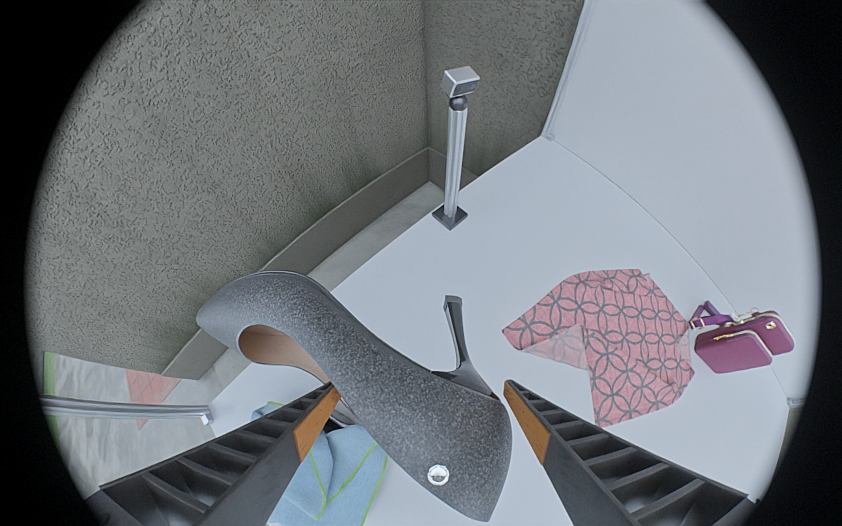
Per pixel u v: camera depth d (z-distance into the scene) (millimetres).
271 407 309
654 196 486
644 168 465
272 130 644
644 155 443
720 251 382
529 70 577
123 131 289
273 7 352
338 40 549
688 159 348
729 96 187
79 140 200
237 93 474
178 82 330
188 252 672
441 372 125
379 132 980
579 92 469
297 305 136
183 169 496
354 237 1375
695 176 355
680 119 309
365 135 942
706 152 300
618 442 60
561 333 418
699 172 341
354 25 536
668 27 196
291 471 69
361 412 109
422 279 475
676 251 479
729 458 254
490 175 579
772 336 194
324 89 662
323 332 130
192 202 583
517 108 723
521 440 354
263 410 309
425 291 465
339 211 1151
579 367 387
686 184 387
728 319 286
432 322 442
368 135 952
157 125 357
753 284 319
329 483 260
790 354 240
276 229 949
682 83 255
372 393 115
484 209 536
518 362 406
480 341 424
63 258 276
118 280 475
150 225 499
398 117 984
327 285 1265
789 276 215
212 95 424
